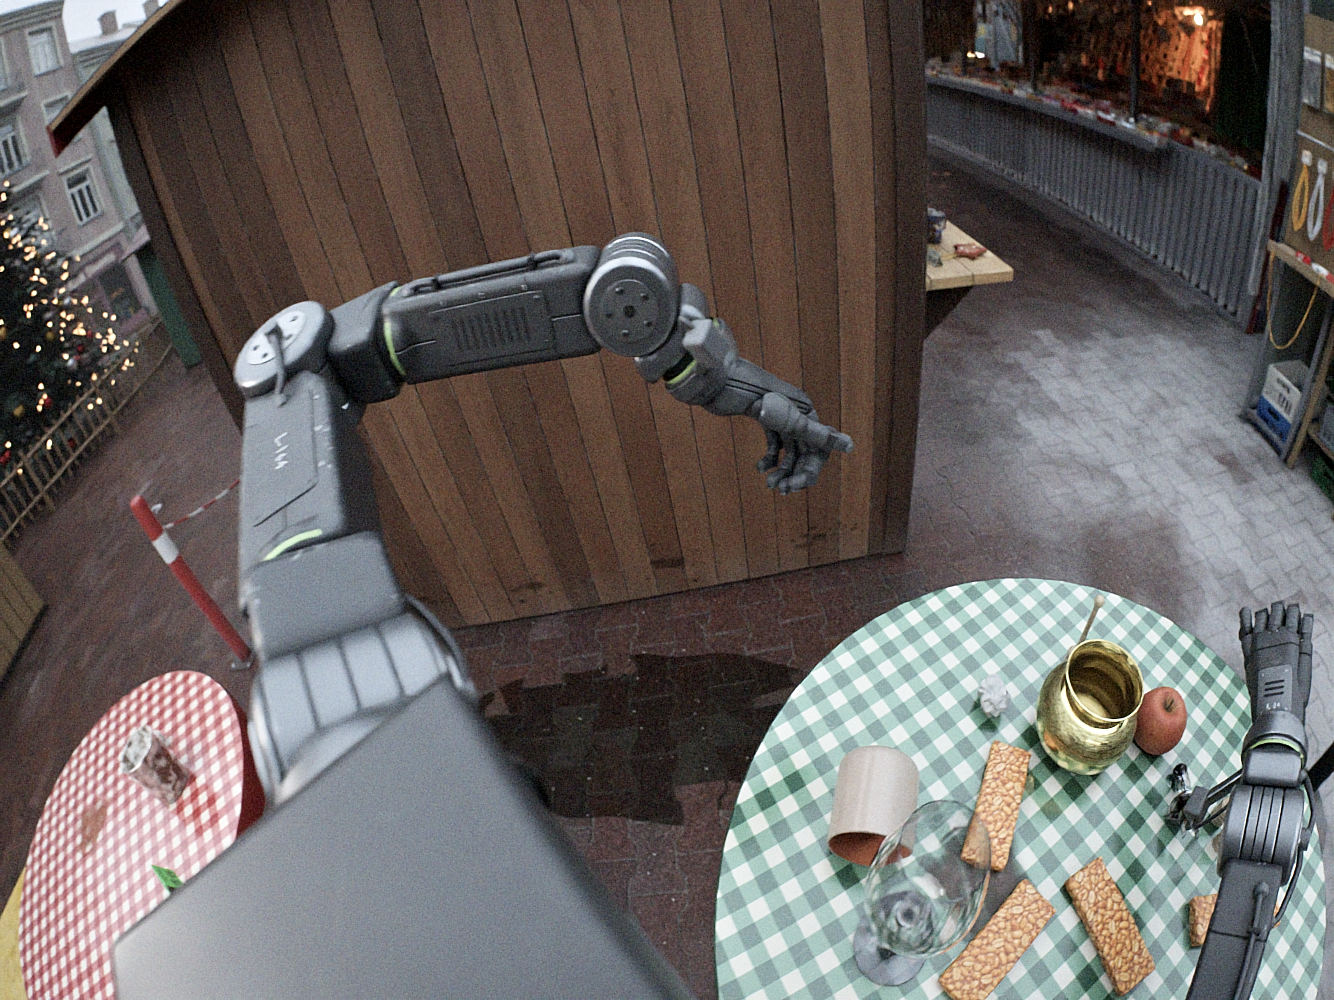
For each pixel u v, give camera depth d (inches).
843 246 57.33
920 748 21.45
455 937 4.38
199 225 50.04
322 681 8.30
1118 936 13.48
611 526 78.21
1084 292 130.96
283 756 7.36
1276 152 59.65
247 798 25.32
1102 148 147.45
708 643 78.96
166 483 167.86
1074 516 79.74
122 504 168.75
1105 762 16.79
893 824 16.90
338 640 9.23
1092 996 12.81
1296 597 55.61
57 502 206.96
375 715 7.67
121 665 99.29
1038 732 19.28
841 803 18.30
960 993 14.23
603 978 4.01
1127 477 82.44
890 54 45.79
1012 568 76.06
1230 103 88.48
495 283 15.04
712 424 69.64
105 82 37.08
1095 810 17.37
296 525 10.83
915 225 55.34
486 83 46.84
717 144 51.19
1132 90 122.95
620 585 84.82
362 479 13.95
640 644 81.10
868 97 48.38
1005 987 14.24
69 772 26.77
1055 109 154.96
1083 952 14.01
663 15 44.09
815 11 43.76
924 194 53.39
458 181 51.81
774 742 23.19
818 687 24.59
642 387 66.36
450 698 6.40
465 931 4.42
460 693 6.46
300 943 4.35
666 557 81.88
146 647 102.15
